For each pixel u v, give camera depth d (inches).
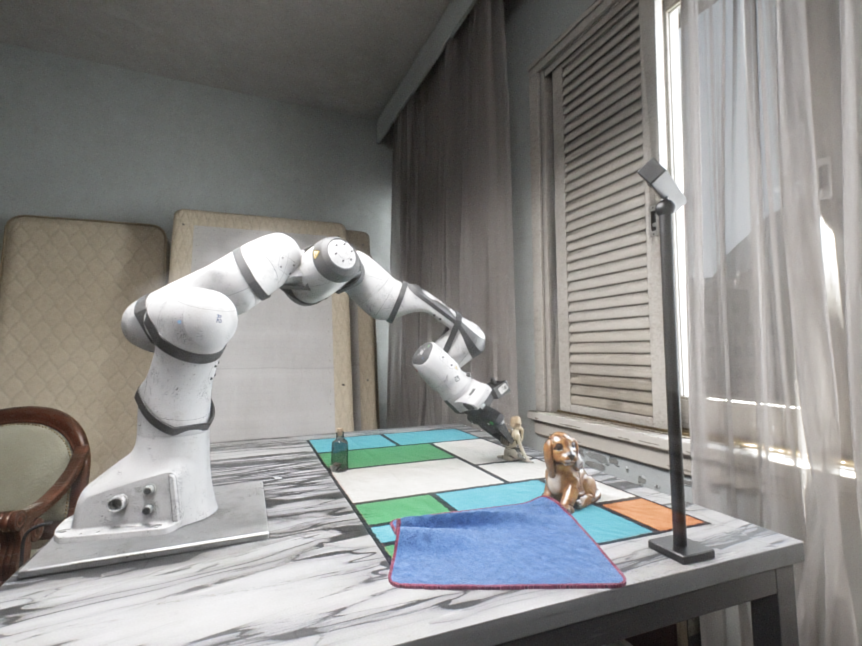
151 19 91.92
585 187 66.48
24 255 91.51
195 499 30.11
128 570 24.31
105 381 90.94
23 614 20.47
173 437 29.72
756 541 27.37
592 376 64.59
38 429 71.26
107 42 98.74
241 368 88.25
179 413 29.94
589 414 64.46
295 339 93.10
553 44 71.04
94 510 28.02
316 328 95.34
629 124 59.01
